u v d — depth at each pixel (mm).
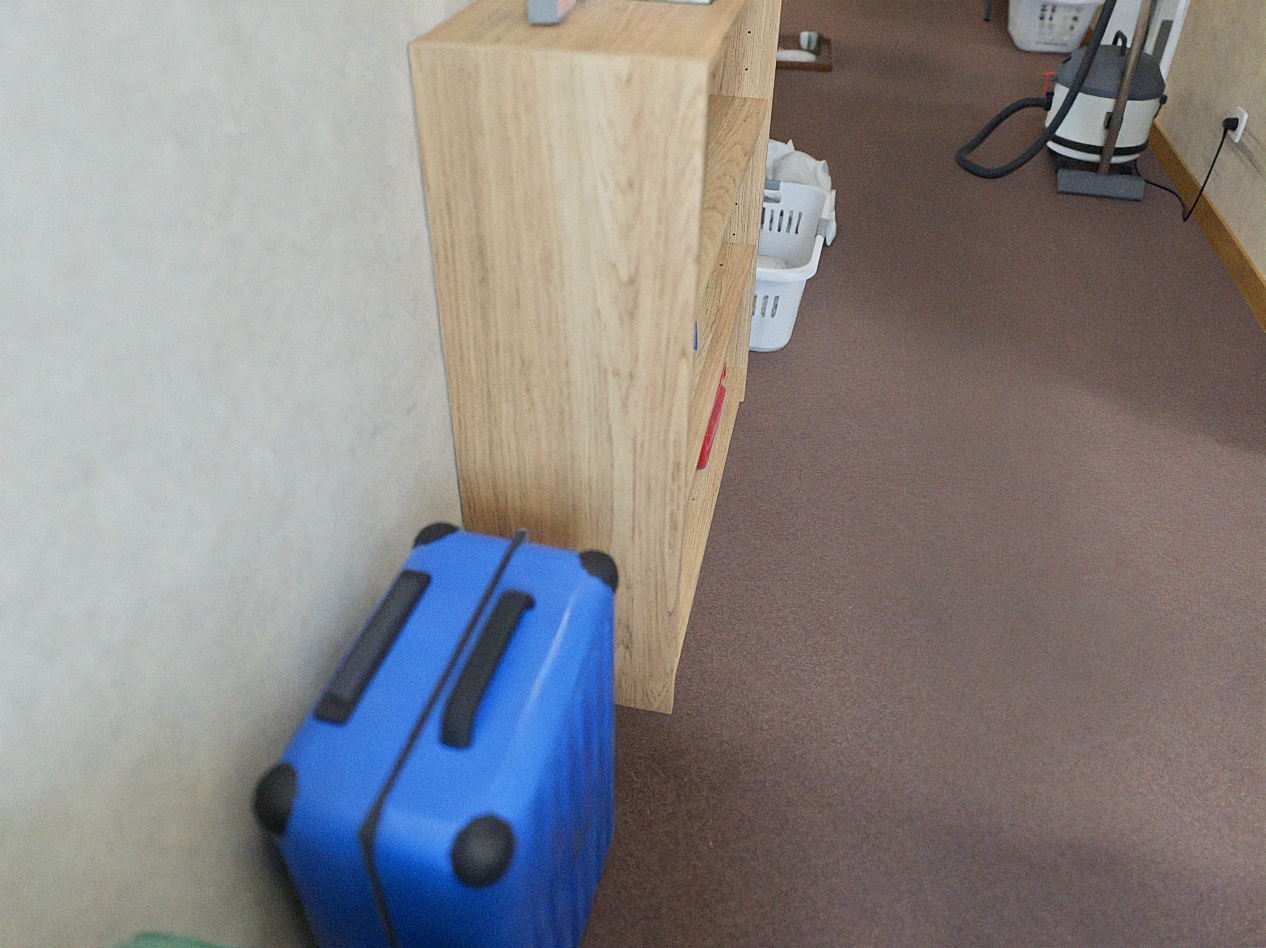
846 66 4349
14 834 578
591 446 1204
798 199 2575
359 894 790
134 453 646
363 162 906
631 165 978
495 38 970
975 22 5095
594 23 1022
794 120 3725
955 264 2732
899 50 4593
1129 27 4356
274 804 754
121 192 597
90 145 565
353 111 873
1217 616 1647
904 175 3276
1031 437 2066
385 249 980
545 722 827
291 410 843
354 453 977
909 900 1243
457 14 1054
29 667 575
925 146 3512
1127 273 2705
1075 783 1383
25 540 559
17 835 581
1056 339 2401
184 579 721
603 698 1013
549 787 819
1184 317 2504
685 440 1168
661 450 1184
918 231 2909
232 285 729
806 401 2168
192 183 664
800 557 1762
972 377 2255
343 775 774
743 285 1794
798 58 4387
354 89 868
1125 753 1424
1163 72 3502
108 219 589
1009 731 1457
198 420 712
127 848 692
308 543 907
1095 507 1881
